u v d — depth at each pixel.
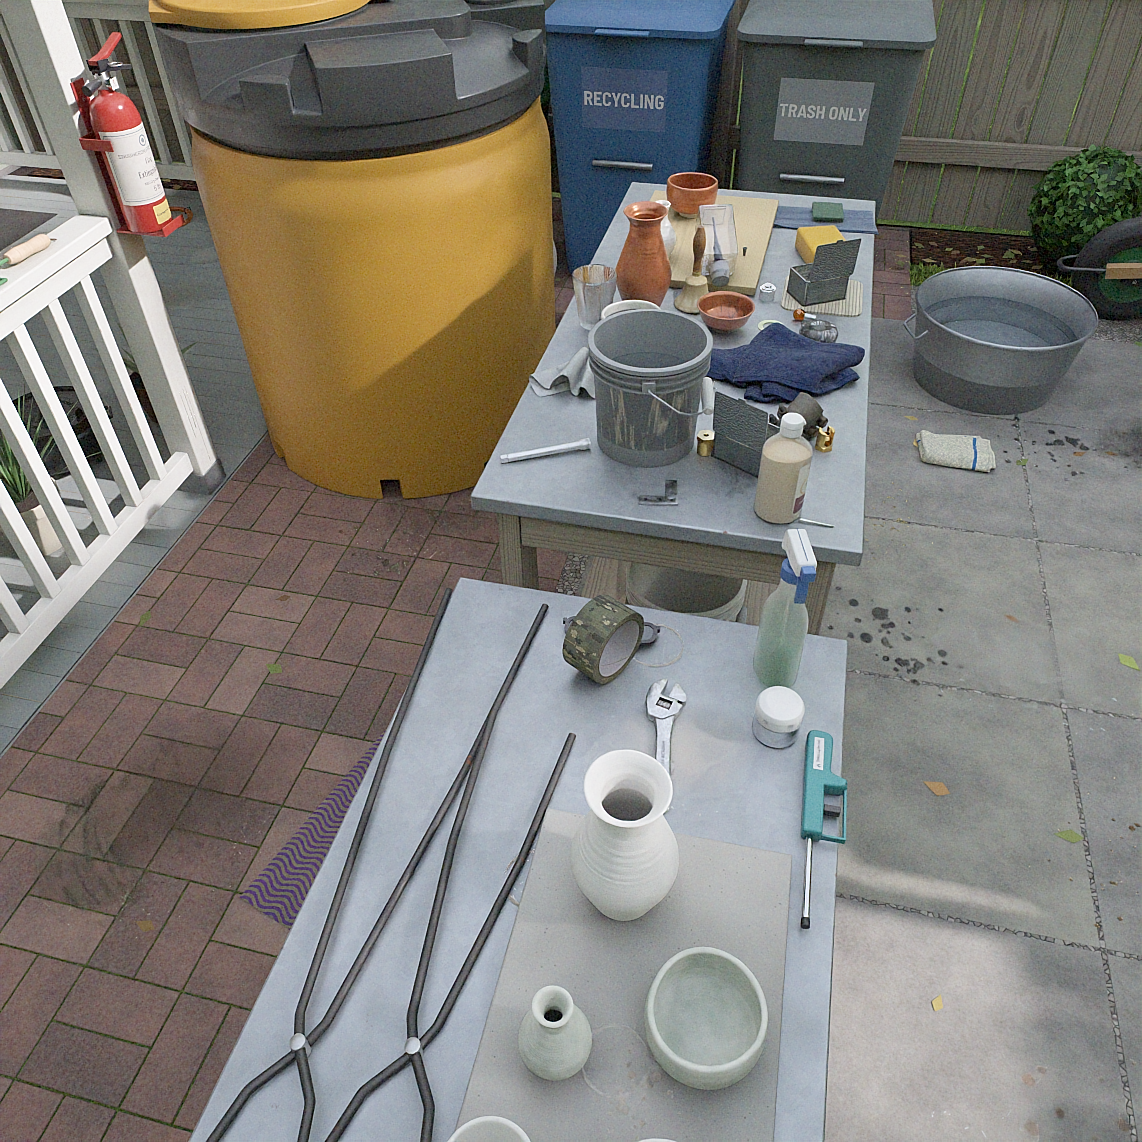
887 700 2.243
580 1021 0.907
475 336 2.541
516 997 0.992
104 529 2.483
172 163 4.456
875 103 3.087
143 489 2.640
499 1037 0.963
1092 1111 1.596
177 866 1.958
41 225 4.334
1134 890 1.884
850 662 2.331
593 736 1.251
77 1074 1.666
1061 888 1.890
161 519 2.782
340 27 2.145
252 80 2.052
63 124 2.133
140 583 2.585
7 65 4.588
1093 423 3.052
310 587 2.558
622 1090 0.925
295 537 2.711
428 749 1.240
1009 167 3.851
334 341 2.464
